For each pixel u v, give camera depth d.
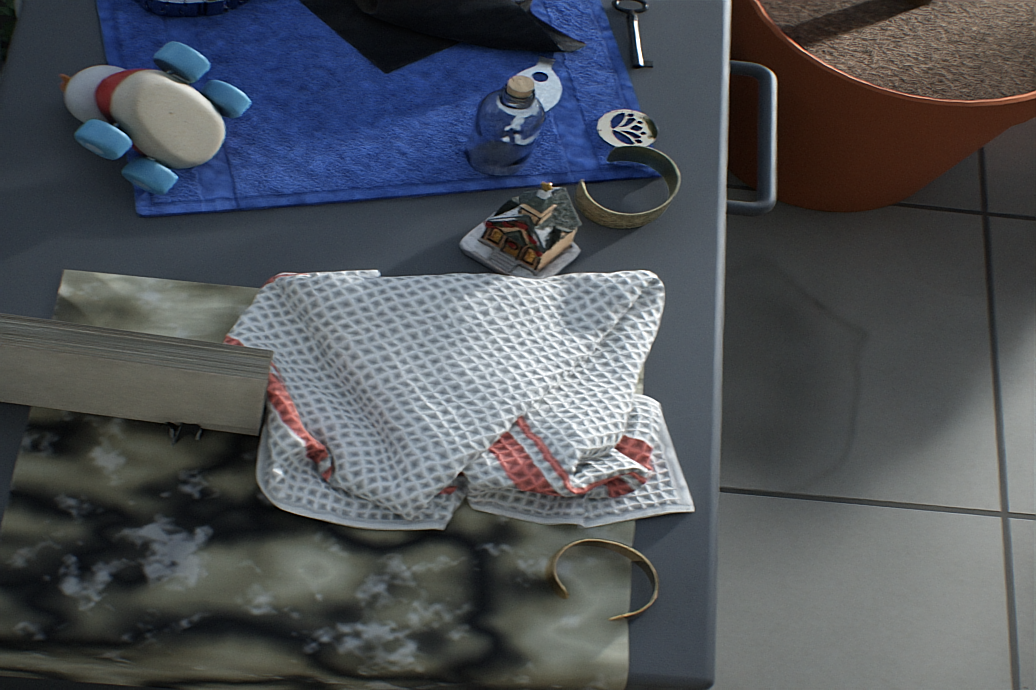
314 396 1.071
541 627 1.040
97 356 0.971
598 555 1.067
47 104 1.172
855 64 1.619
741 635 1.615
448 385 1.067
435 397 1.062
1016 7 1.680
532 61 1.239
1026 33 1.666
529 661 1.027
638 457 1.087
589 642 1.039
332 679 1.042
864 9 1.653
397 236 1.159
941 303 1.824
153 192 1.136
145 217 1.140
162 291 1.115
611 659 1.034
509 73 1.231
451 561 1.052
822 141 1.694
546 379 1.079
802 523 1.679
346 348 1.074
